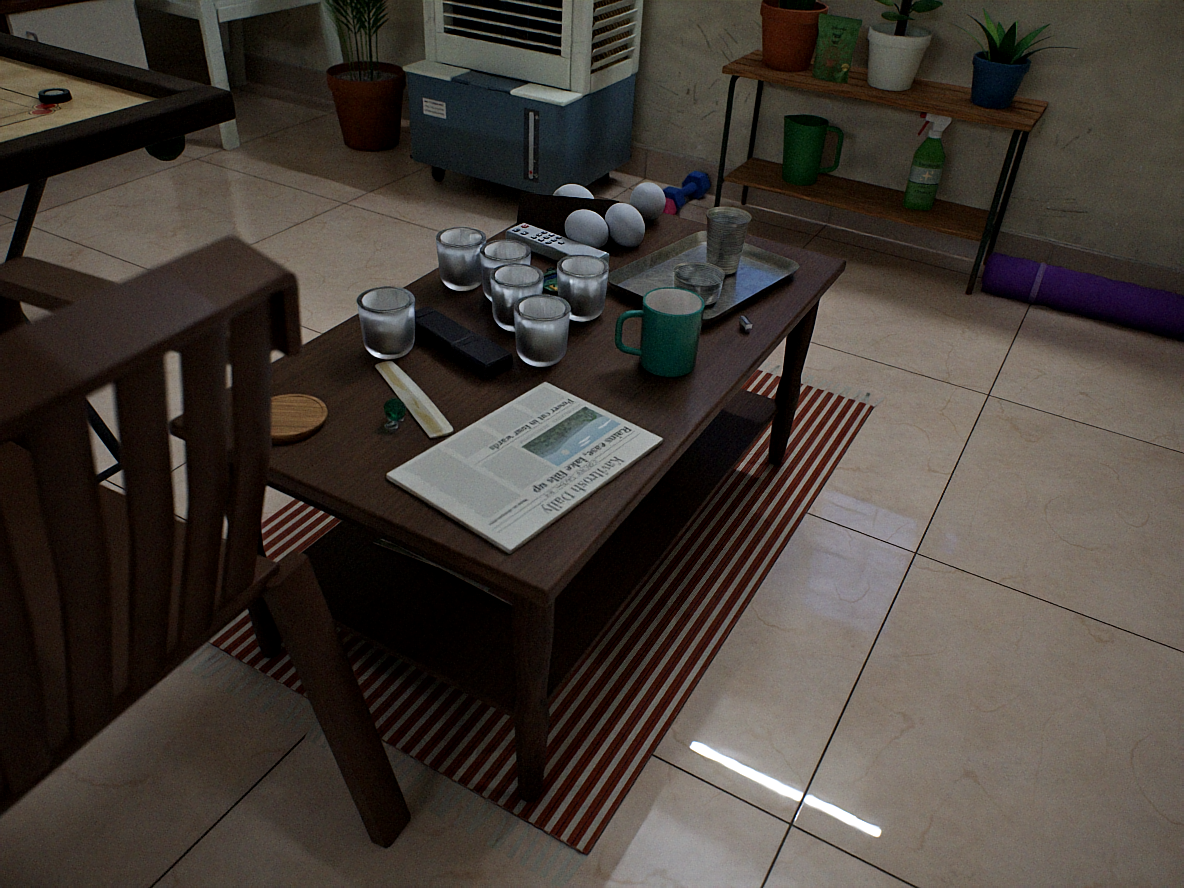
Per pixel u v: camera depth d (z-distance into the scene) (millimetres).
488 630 1283
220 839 1175
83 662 715
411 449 1136
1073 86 2380
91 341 564
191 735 1294
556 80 2645
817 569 1623
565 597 1340
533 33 2666
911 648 1487
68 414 570
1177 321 2320
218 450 739
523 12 2750
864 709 1385
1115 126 2377
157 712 1322
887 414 2026
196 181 2892
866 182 2751
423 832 1195
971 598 1584
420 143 2858
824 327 2328
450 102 2733
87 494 617
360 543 1410
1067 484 1854
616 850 1188
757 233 2776
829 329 2321
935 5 2363
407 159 3133
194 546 784
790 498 1769
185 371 675
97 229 2582
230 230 2618
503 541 1001
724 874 1169
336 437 1149
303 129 3324
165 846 1164
